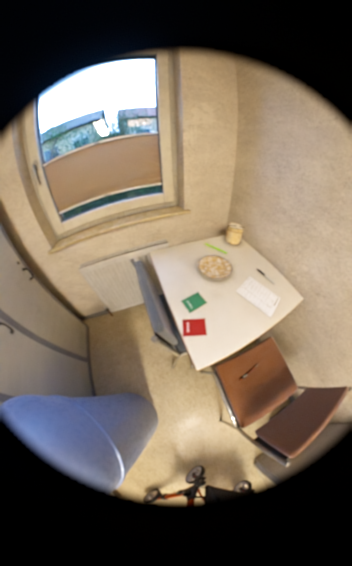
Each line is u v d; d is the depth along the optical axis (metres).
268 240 0.721
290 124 0.204
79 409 0.218
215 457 0.347
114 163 0.563
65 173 0.449
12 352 0.221
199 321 0.498
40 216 0.497
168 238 0.986
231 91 0.241
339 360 0.277
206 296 0.582
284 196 0.493
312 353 0.478
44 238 0.560
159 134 0.507
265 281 0.628
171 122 0.464
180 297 0.582
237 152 0.616
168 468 0.278
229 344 0.428
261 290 0.588
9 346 0.217
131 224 0.760
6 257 0.313
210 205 0.901
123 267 0.893
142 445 0.270
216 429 0.552
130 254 0.843
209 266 0.707
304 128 0.162
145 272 0.590
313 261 0.456
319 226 0.371
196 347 0.430
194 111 0.370
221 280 0.643
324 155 0.175
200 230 1.039
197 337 0.456
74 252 0.739
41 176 0.359
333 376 0.282
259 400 0.410
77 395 0.514
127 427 0.295
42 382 0.314
